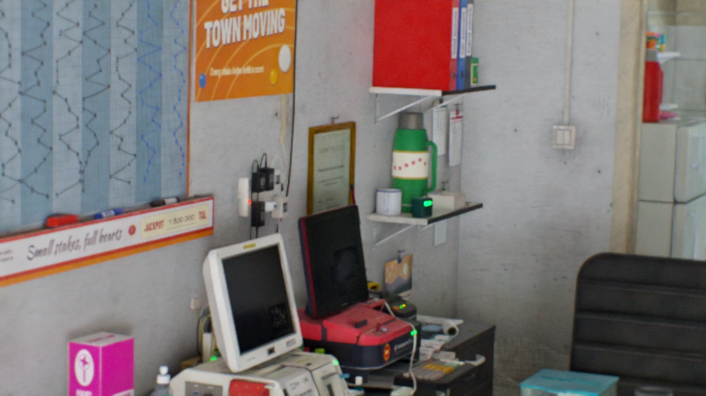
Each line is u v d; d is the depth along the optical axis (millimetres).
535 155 6304
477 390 5248
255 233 4835
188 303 4493
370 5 5496
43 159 3795
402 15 5478
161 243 4216
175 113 4337
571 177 6255
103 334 3864
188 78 4384
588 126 6208
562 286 6312
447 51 5425
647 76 7664
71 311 3963
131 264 4203
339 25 5278
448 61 5427
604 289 4734
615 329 4717
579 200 6251
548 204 6302
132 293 4218
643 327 4686
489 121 6366
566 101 6221
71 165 3903
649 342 4678
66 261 3819
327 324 4504
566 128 6204
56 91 3823
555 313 6334
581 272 4765
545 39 6243
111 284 4122
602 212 6219
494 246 6408
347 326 4491
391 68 5512
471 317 6477
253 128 4775
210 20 4458
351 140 5404
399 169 5661
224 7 4526
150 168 4240
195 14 4382
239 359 3936
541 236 6326
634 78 6115
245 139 4734
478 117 6383
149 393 4334
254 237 4831
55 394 3925
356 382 4320
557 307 6328
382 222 5729
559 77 6235
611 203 6201
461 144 6363
